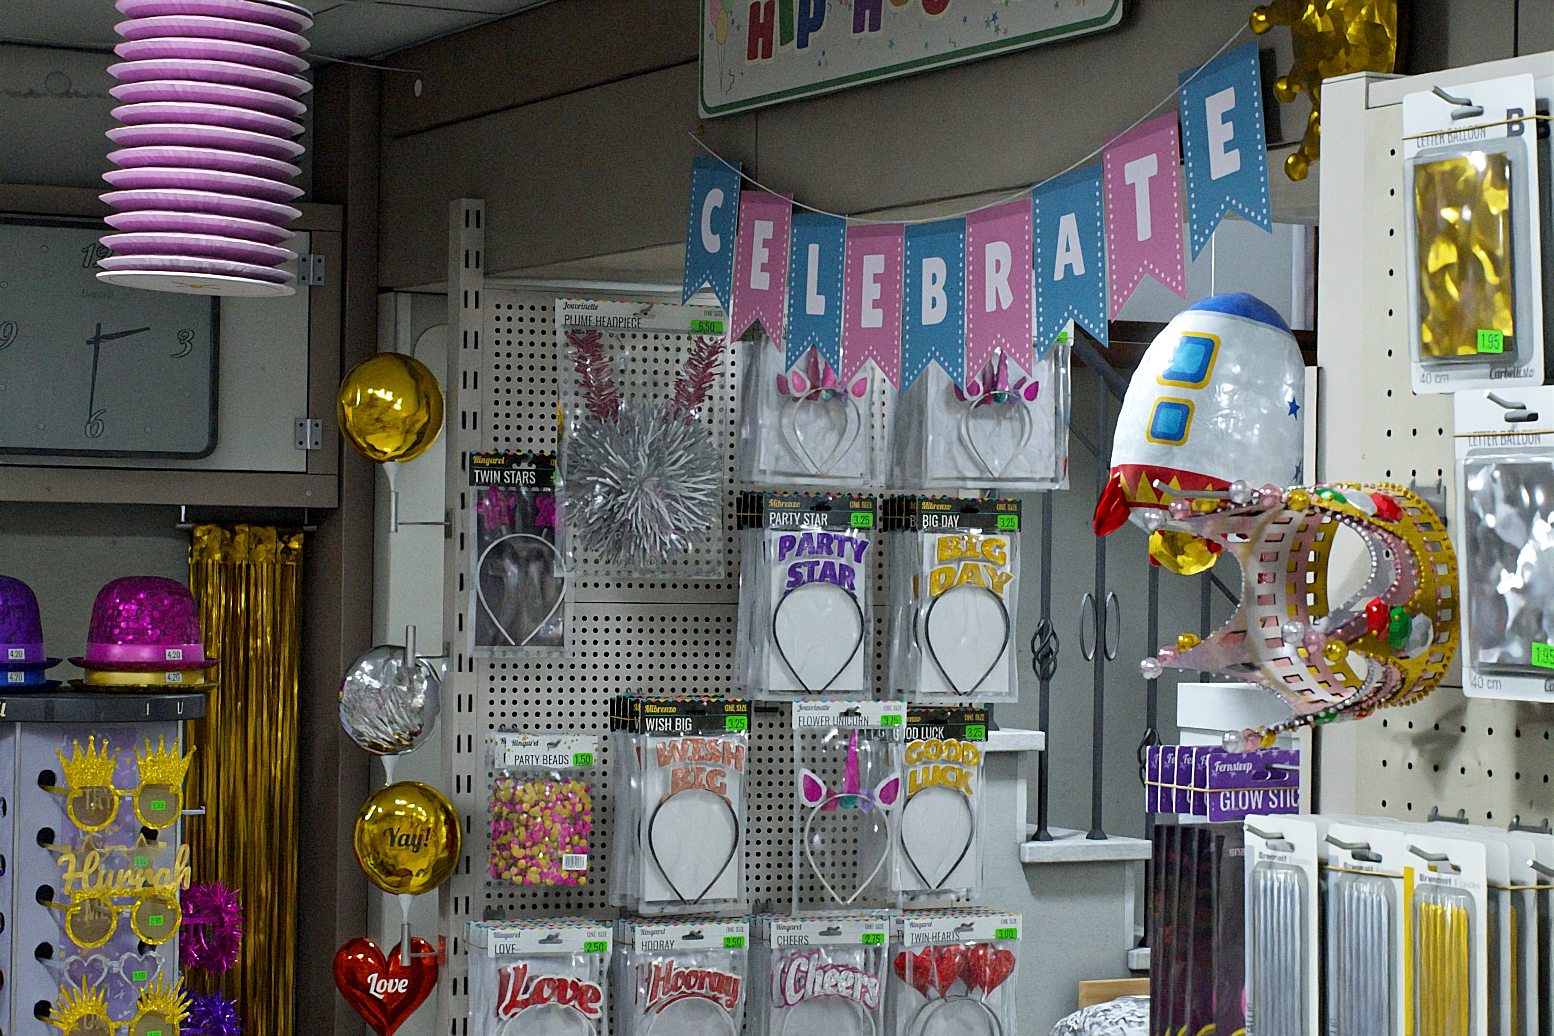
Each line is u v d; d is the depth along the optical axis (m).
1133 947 5.588
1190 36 2.995
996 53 3.240
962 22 3.293
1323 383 2.229
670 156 3.876
